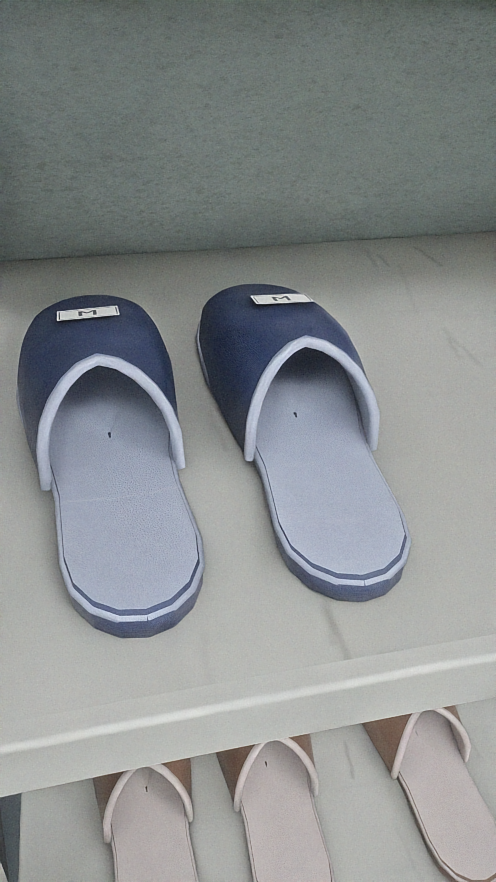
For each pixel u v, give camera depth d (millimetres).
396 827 616
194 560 316
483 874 575
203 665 291
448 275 601
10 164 562
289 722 293
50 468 356
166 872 569
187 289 566
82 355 363
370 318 536
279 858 579
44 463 351
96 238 611
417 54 581
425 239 663
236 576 330
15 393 443
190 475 386
